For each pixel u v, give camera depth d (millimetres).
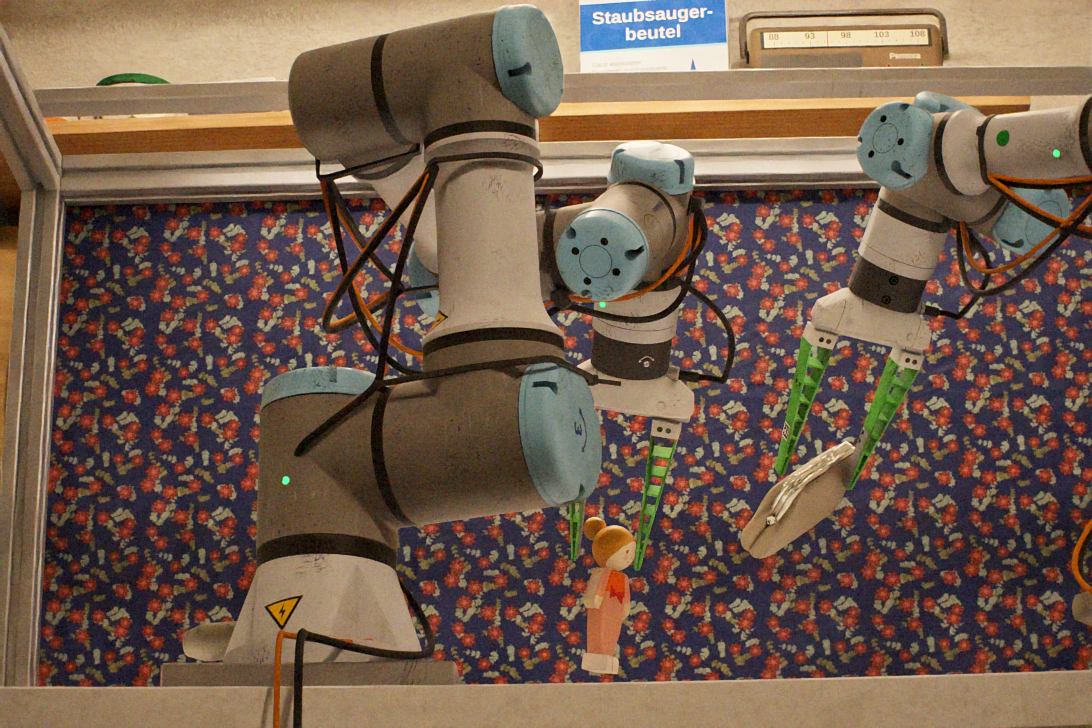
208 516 2548
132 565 2532
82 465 2572
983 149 1868
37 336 2581
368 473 1628
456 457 1605
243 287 2634
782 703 1516
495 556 2521
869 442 2156
